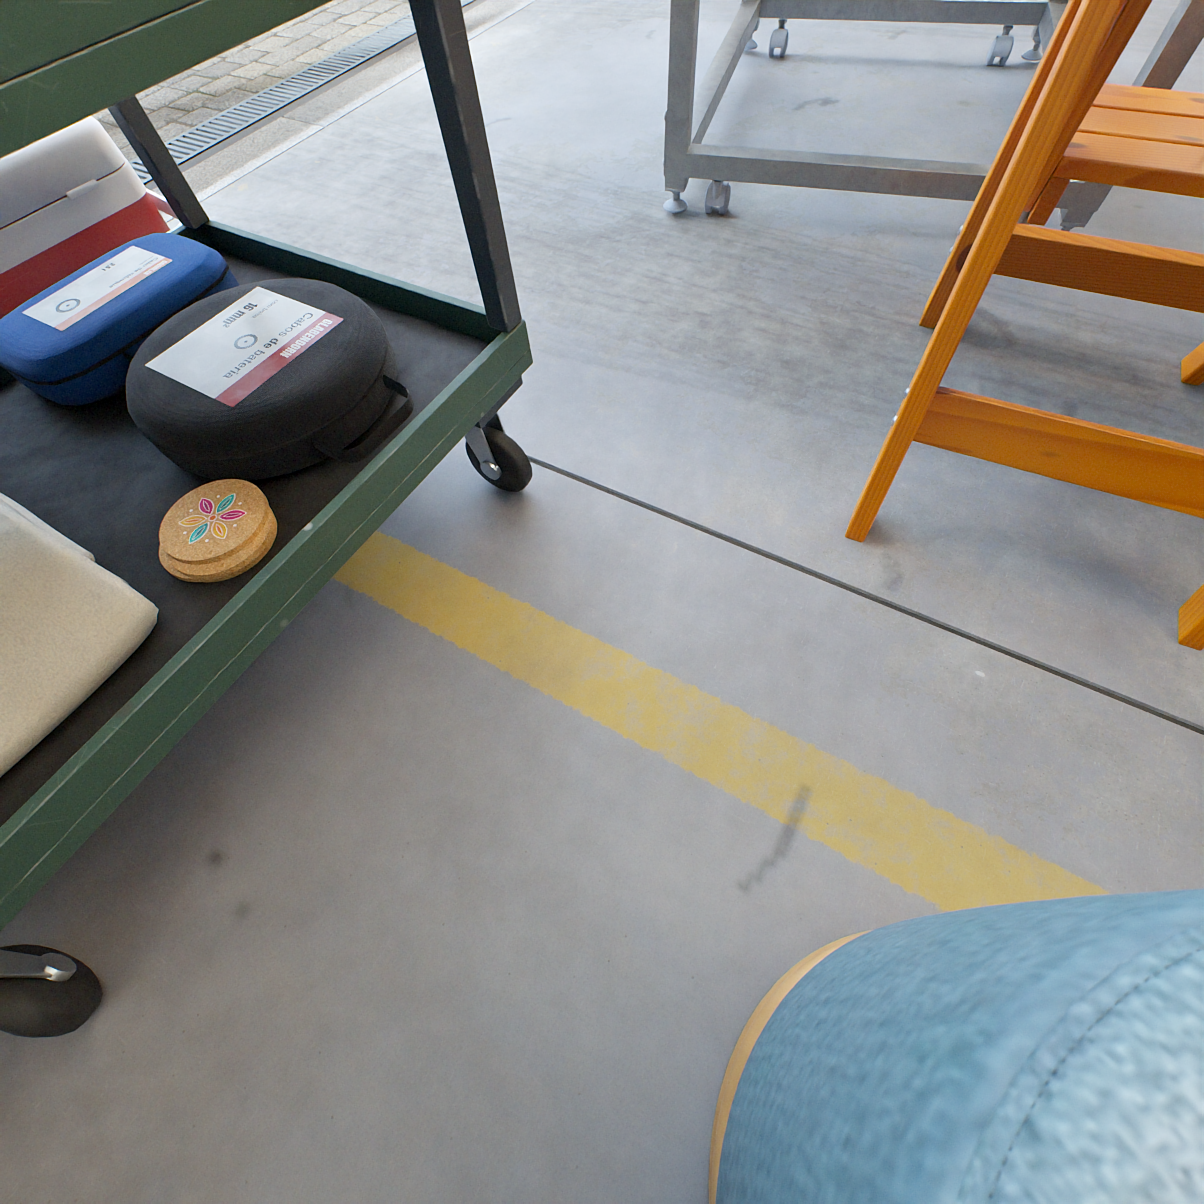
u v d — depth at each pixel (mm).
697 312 1001
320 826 600
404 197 1265
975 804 575
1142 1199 144
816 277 1032
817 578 721
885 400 867
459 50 430
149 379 550
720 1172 366
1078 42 452
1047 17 1306
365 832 595
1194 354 842
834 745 613
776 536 753
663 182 1234
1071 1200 147
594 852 573
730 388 899
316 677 687
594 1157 459
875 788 588
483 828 590
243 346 567
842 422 849
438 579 749
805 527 758
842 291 1008
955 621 677
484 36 1737
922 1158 172
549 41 1686
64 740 449
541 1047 497
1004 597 690
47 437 629
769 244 1093
